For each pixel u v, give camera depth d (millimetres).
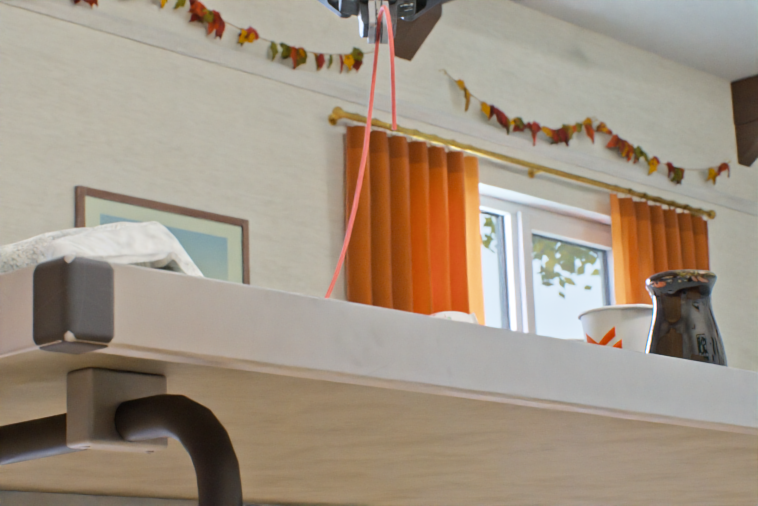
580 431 1454
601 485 1890
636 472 1775
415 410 1306
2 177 5117
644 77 7579
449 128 6578
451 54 6675
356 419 1341
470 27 6785
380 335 1017
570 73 7200
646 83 7582
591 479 1827
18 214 5134
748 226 7969
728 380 1267
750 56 7744
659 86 7649
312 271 5949
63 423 1114
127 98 5502
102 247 990
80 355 1039
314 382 1165
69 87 5347
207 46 5754
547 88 7071
